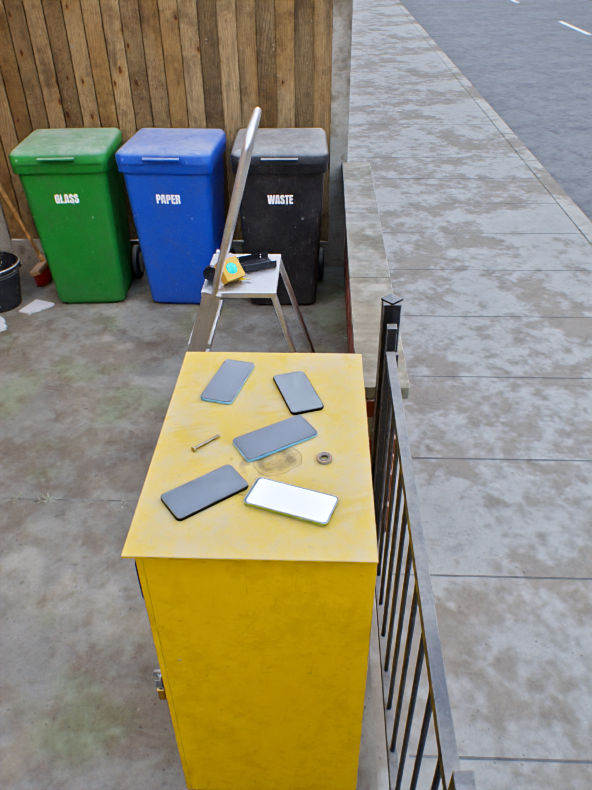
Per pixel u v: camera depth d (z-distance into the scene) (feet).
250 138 6.266
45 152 10.588
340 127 12.139
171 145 10.675
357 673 4.276
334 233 13.332
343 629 4.008
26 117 12.286
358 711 4.543
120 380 10.397
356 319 7.611
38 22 11.370
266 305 12.364
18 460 8.879
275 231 11.332
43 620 6.846
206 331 7.429
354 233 9.678
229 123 12.234
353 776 5.092
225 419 4.613
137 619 6.846
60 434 9.320
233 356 5.275
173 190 10.924
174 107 12.107
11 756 5.735
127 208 13.238
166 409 9.771
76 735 5.878
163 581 3.805
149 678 6.312
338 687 4.379
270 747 4.878
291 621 3.981
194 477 4.137
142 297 12.672
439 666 3.430
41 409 9.800
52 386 10.281
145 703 6.112
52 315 12.128
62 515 8.051
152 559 3.697
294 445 4.379
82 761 5.696
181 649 4.192
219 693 4.476
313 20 11.221
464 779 2.757
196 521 3.835
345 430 4.502
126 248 12.534
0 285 11.864
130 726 5.939
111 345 11.254
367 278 8.470
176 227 11.351
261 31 11.336
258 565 3.693
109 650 6.558
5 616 6.890
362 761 5.674
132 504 8.192
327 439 4.426
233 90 11.888
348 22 11.150
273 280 7.447
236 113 12.111
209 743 4.877
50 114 12.262
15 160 10.594
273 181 10.767
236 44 11.443
